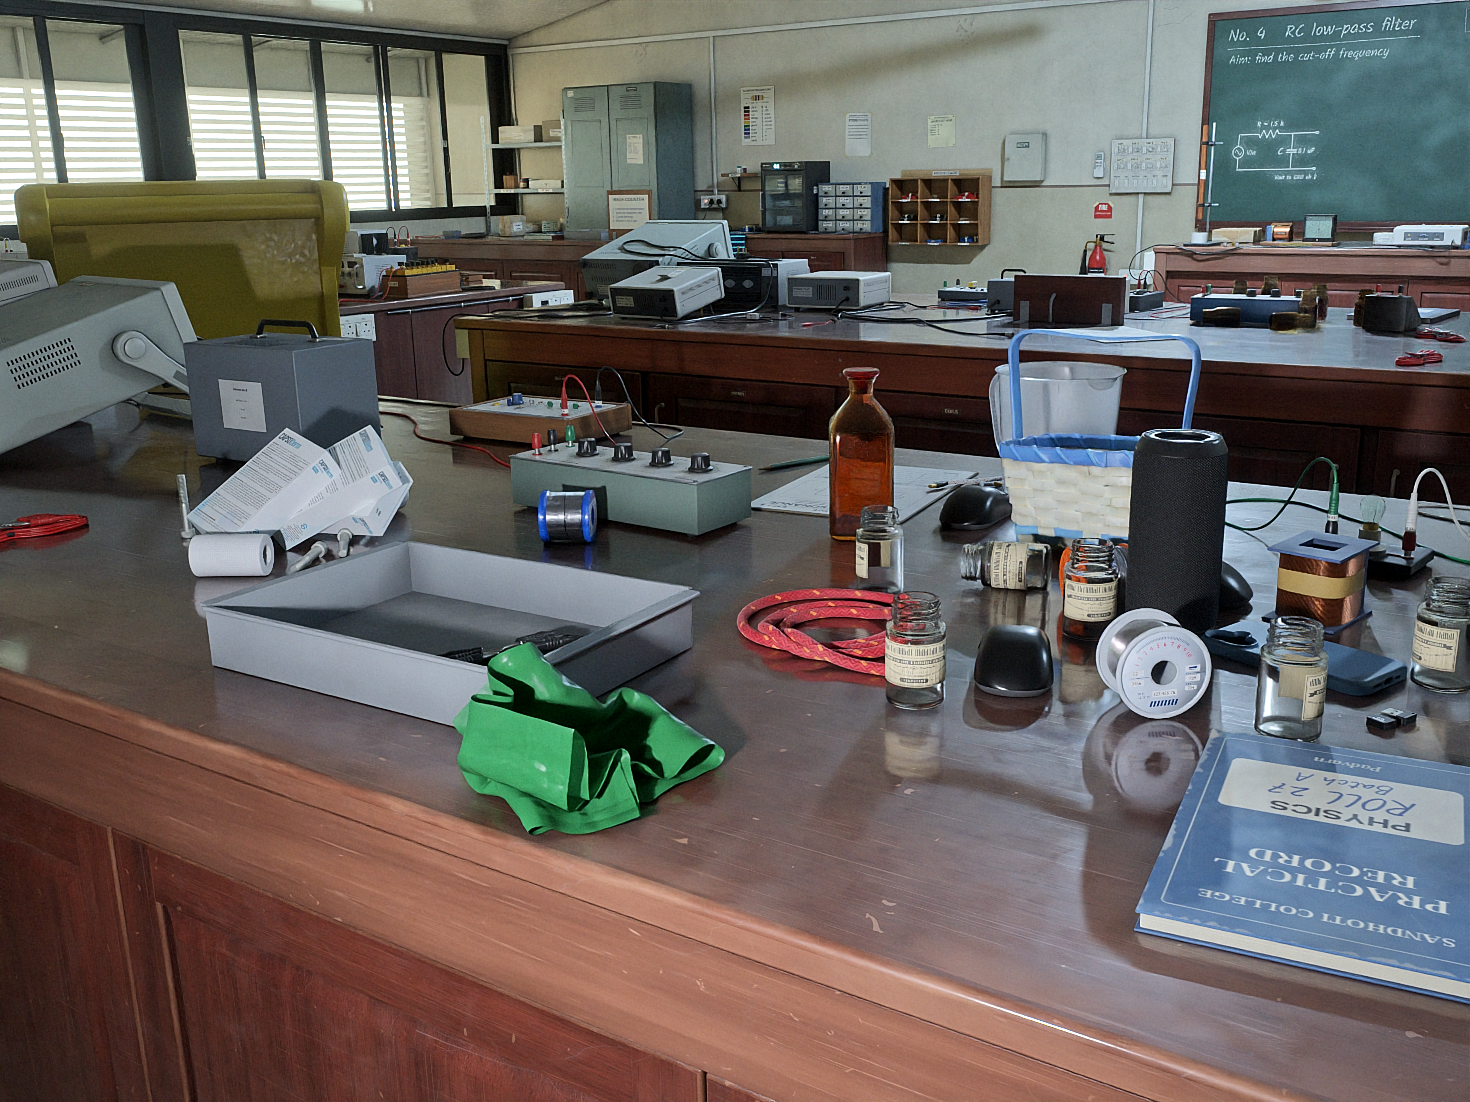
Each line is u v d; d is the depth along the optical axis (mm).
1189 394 1381
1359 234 8181
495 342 4076
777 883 798
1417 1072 621
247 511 1499
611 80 10936
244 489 1526
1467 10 7601
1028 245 9332
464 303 5085
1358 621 1234
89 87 9645
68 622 1306
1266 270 6683
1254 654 1127
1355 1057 633
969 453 3291
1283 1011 668
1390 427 2764
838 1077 760
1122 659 1009
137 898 1188
